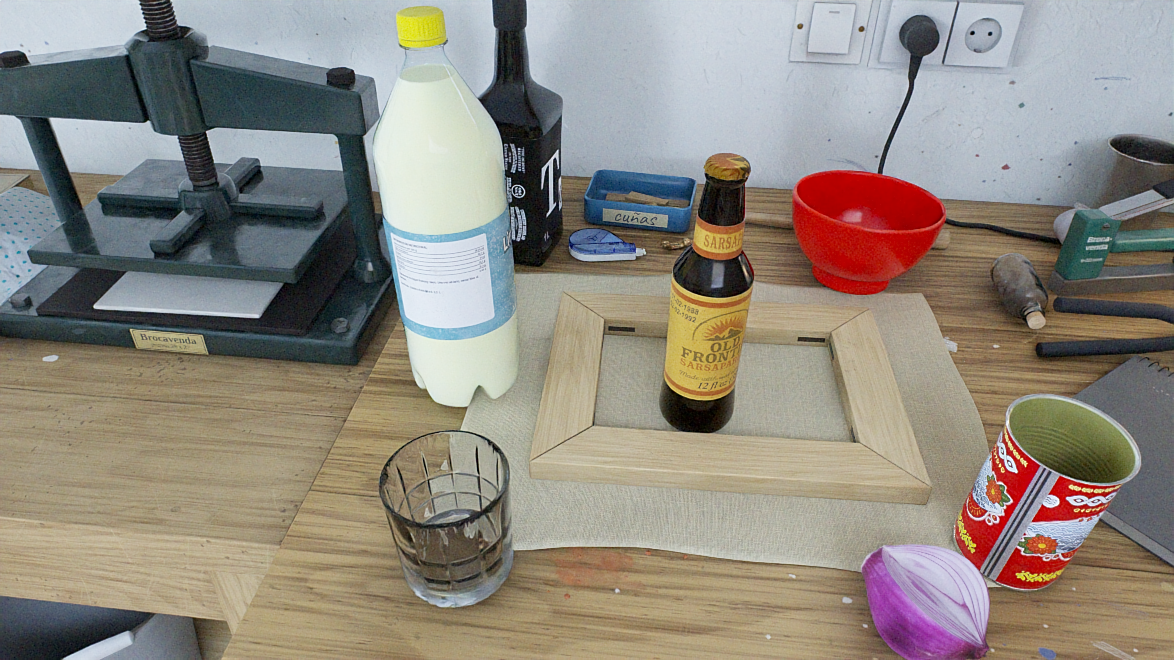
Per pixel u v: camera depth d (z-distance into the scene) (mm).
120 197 885
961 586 514
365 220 867
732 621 551
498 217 633
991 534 559
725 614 555
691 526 614
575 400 699
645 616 553
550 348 789
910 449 655
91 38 1076
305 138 1122
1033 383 756
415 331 675
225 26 1046
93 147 1167
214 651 1341
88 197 1118
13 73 803
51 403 780
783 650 534
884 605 506
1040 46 949
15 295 860
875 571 526
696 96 1028
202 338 826
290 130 804
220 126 810
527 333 807
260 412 773
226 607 720
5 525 672
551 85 1041
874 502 636
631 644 536
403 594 565
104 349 848
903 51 957
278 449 734
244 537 654
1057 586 576
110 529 660
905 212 893
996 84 978
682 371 660
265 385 805
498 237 641
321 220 872
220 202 866
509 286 676
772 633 544
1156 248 850
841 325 793
